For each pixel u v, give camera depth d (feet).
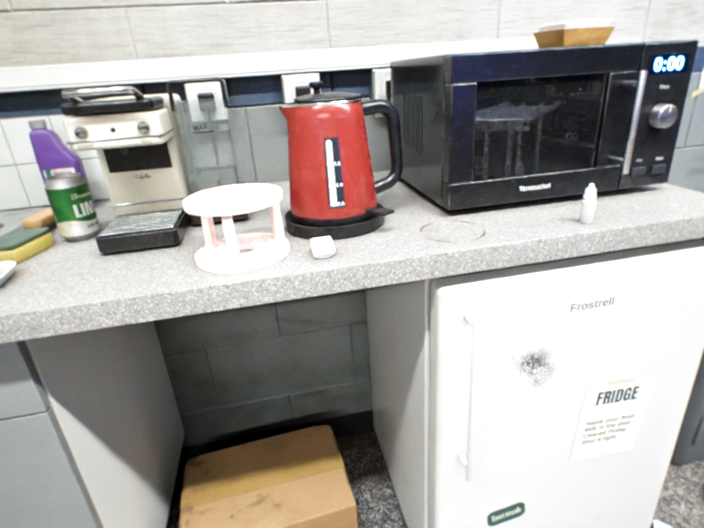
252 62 3.302
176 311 1.955
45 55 3.120
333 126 2.229
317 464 3.713
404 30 3.548
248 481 3.598
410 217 2.657
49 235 2.552
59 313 1.850
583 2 3.760
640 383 2.777
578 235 2.252
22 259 2.358
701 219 2.381
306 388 4.677
